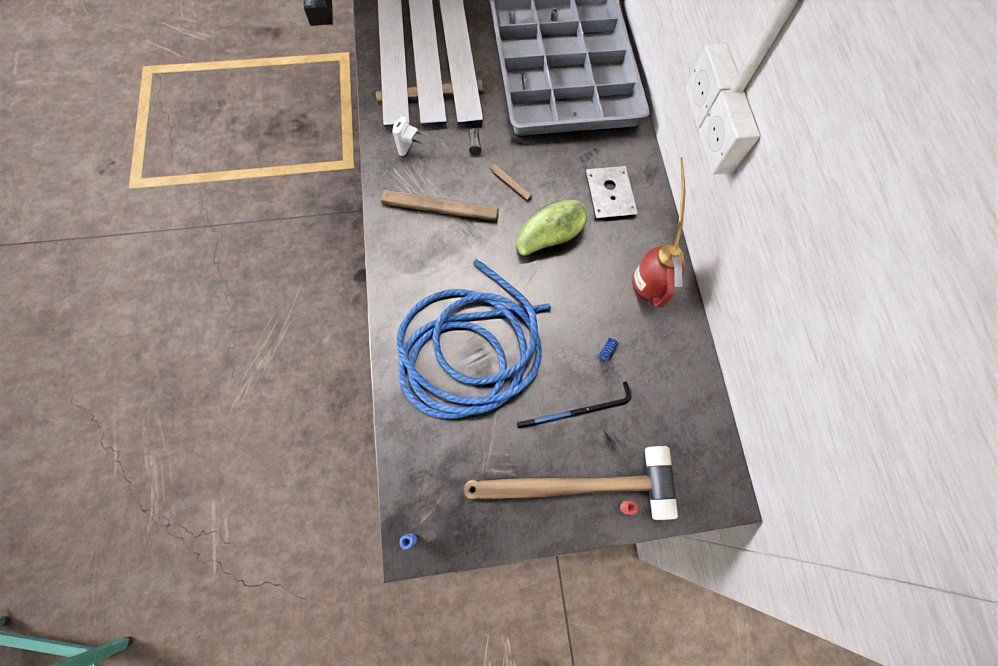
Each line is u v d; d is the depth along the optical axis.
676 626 1.499
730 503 0.805
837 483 0.615
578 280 0.921
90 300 1.748
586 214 0.916
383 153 0.992
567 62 1.072
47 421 1.611
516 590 1.513
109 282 1.772
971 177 0.411
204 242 1.839
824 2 0.544
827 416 0.619
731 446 0.835
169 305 1.755
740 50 0.707
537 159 1.003
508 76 1.064
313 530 1.542
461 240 0.937
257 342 1.726
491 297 0.877
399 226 0.941
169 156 1.950
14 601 1.447
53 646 1.304
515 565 1.535
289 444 1.622
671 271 0.820
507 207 0.964
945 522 0.473
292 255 1.837
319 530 1.543
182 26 2.162
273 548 1.521
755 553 0.835
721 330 0.863
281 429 1.636
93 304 1.744
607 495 0.801
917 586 0.516
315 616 1.467
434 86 1.030
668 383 0.865
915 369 0.485
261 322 1.750
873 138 0.502
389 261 0.917
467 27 1.108
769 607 0.809
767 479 0.772
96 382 1.658
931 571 0.495
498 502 0.791
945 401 0.458
